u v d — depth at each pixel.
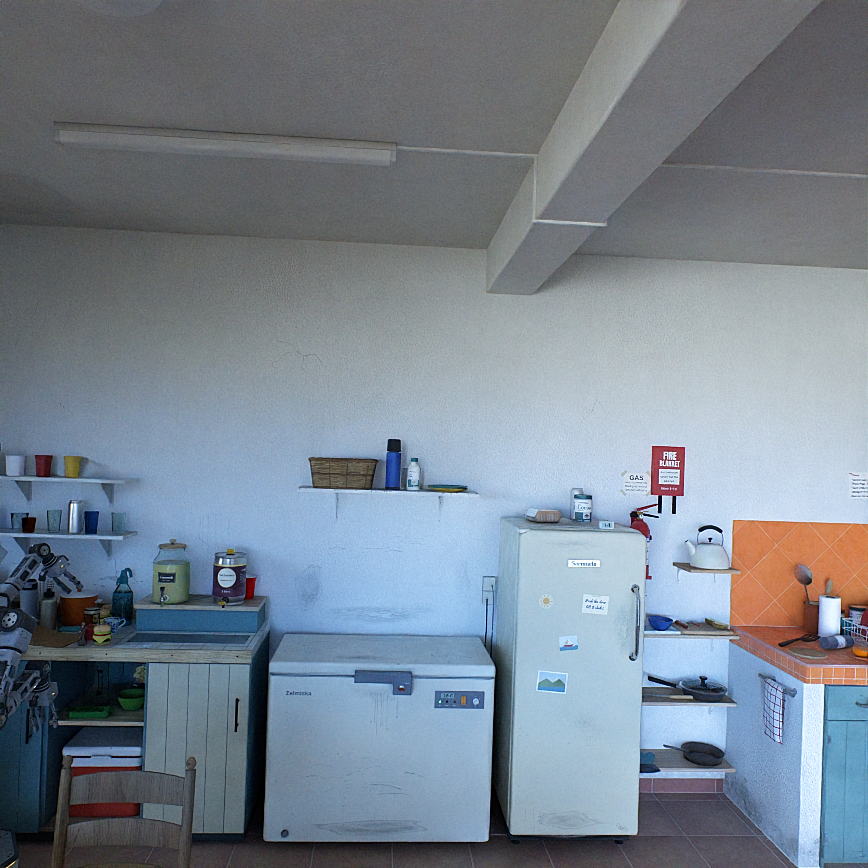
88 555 3.869
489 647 4.001
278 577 3.931
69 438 3.866
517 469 4.017
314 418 3.948
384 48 2.025
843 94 2.189
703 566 3.873
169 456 3.898
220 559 3.658
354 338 3.964
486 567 4.003
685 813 3.826
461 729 3.385
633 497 4.057
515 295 4.022
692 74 1.645
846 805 3.346
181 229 3.840
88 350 3.875
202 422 3.910
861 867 3.373
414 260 3.988
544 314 4.031
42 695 2.883
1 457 3.844
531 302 4.027
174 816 3.328
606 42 1.872
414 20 1.888
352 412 3.961
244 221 3.661
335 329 3.958
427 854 3.353
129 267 3.891
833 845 3.341
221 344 3.919
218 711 3.343
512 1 1.793
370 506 3.965
